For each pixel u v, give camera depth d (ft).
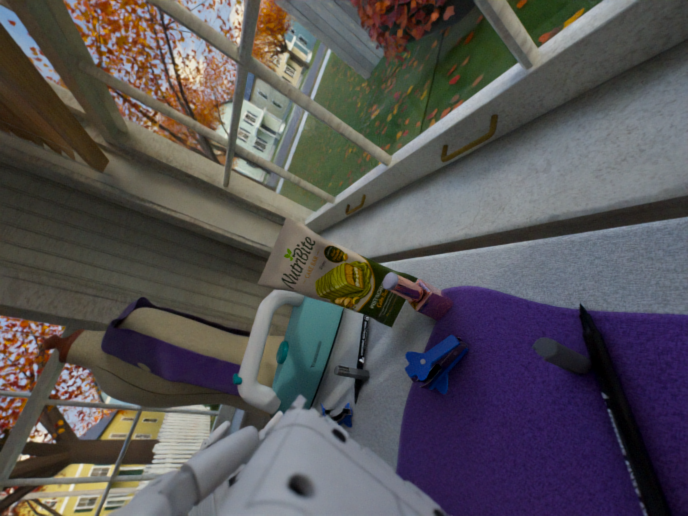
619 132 0.830
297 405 0.299
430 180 1.626
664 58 0.794
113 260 3.045
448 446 0.715
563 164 0.948
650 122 0.770
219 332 2.338
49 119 1.635
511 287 0.719
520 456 0.571
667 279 0.476
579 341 0.550
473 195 1.274
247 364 1.320
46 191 2.805
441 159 1.363
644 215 0.885
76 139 1.908
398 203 1.867
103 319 2.924
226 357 2.216
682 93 0.730
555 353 0.447
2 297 2.556
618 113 0.851
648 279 0.497
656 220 0.892
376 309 0.996
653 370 0.452
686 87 0.727
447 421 0.742
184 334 2.076
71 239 2.876
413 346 0.955
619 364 0.489
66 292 2.789
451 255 0.951
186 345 2.041
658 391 0.440
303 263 0.833
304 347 1.390
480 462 0.635
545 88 0.983
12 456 2.813
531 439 0.564
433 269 1.002
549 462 0.526
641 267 0.511
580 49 0.843
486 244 1.417
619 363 0.490
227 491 0.972
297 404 0.302
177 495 0.259
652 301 0.483
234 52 1.238
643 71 0.831
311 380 1.399
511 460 0.583
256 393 1.321
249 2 0.997
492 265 0.792
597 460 0.472
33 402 2.902
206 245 3.559
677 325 0.446
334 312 1.446
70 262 2.857
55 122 1.669
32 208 2.741
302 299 1.481
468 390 0.721
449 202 1.406
